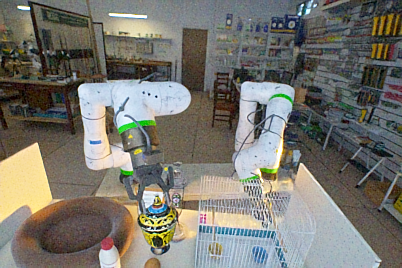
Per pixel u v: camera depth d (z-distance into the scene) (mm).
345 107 3619
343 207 2302
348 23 3709
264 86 1140
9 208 840
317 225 773
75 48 4584
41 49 3650
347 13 3758
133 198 536
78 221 901
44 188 1022
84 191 2263
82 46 4831
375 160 2917
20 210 893
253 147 920
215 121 4728
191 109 5506
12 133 3469
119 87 560
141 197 545
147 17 6575
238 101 4431
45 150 3022
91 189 2300
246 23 6955
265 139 900
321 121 4269
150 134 558
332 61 4044
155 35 7064
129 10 6947
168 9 6890
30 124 3871
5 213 824
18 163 866
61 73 3483
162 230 525
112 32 7227
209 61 7464
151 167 575
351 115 3204
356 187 2659
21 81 3230
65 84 3240
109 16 7040
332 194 2506
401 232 2022
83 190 2277
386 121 2787
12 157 836
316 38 4676
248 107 1230
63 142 3290
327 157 3415
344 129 3398
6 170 814
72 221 900
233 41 5874
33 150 938
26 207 923
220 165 1562
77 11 7020
